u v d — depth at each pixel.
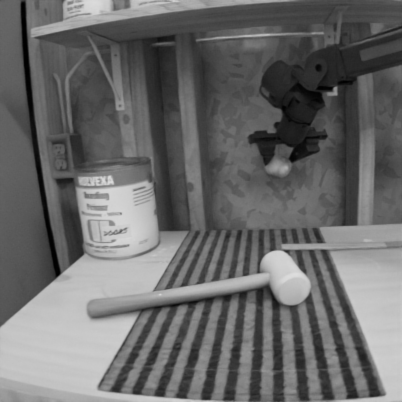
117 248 0.738
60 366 0.410
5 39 0.793
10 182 0.826
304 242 0.749
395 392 0.318
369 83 0.764
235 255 0.714
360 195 0.824
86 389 0.370
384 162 0.929
